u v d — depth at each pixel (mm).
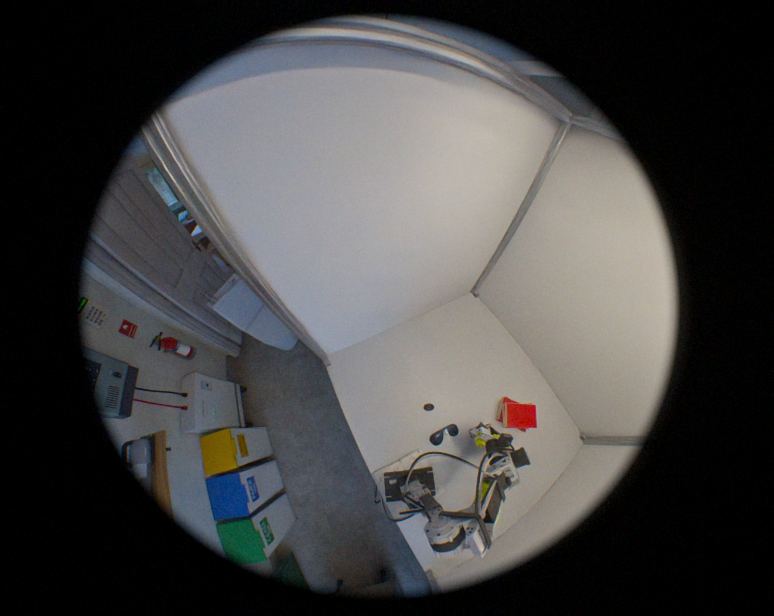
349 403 741
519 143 326
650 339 266
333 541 756
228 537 447
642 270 263
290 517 803
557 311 604
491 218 565
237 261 284
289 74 120
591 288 440
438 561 328
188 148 129
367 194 327
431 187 370
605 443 400
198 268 1319
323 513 891
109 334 470
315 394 1481
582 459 438
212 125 126
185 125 107
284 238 322
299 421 1332
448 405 723
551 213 485
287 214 287
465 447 607
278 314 446
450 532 206
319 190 279
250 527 514
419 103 205
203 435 851
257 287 354
